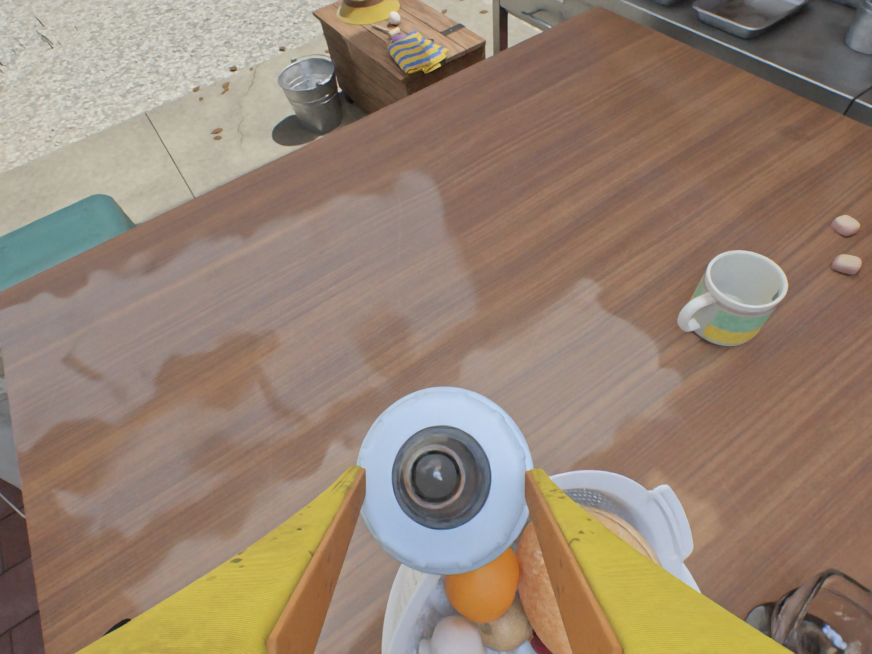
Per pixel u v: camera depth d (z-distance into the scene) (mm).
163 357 699
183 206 881
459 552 131
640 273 691
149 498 586
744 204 741
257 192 880
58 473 617
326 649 481
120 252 831
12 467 1349
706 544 496
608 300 672
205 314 735
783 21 1035
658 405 582
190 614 66
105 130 2674
